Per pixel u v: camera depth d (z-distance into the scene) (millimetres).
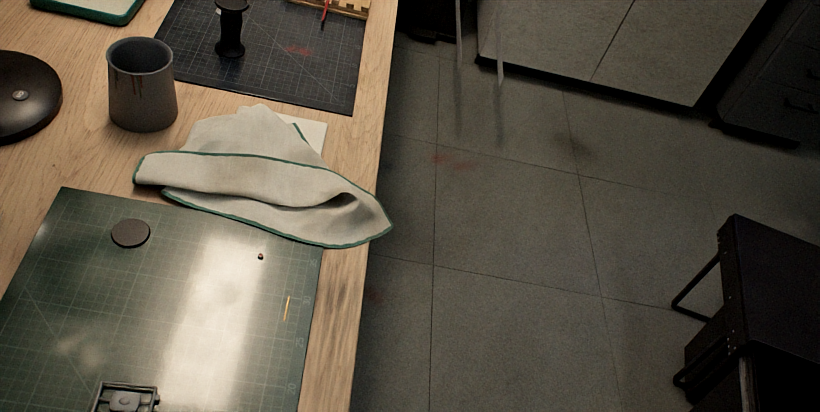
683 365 1728
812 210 2373
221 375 608
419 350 1556
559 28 2250
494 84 2396
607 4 2175
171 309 640
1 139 717
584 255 1912
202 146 771
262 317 659
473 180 2012
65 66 834
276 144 807
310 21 1035
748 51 2383
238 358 624
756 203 2308
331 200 781
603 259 1921
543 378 1591
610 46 2295
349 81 956
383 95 959
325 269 722
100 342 599
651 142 2397
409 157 2010
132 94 747
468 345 1600
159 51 783
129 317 623
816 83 2307
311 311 678
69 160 734
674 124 2520
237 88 884
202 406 584
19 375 559
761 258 1579
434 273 1725
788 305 1490
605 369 1656
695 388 1598
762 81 2315
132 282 649
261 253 708
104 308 623
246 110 818
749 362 1384
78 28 891
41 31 868
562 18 2221
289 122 865
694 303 1894
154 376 591
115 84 743
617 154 2293
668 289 1905
